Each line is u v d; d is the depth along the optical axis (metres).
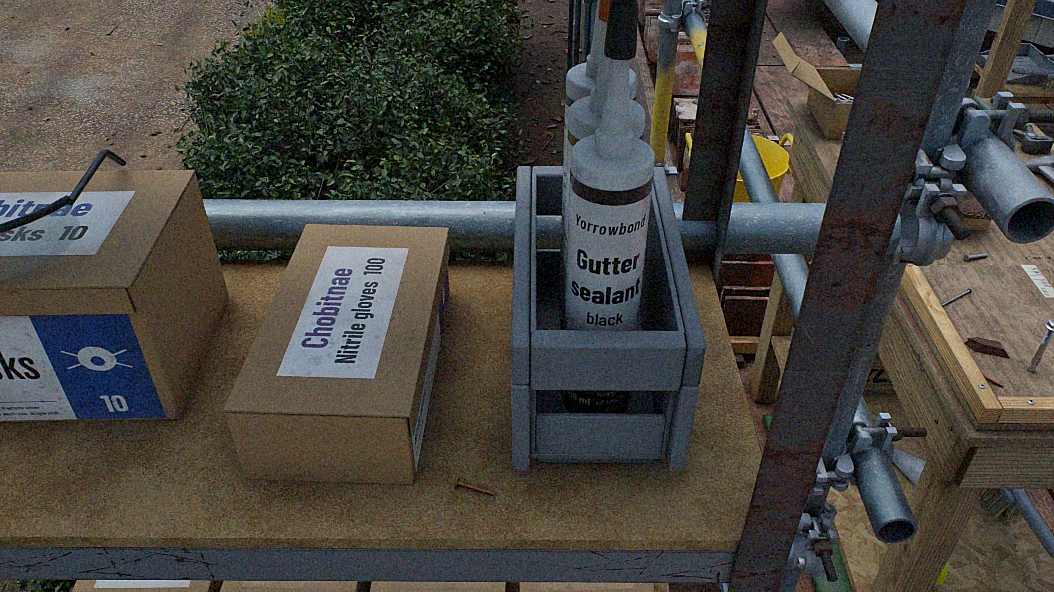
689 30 2.193
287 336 0.611
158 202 0.640
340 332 0.615
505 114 6.769
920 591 1.236
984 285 1.181
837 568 1.659
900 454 1.638
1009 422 0.974
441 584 0.946
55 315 0.576
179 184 0.661
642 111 0.538
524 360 0.523
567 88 0.581
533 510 0.577
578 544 0.563
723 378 0.680
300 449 0.575
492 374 0.682
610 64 0.462
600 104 0.526
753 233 0.780
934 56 0.350
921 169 0.764
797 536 1.136
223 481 0.595
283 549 0.567
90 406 0.630
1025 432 0.981
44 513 0.573
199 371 0.683
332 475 0.590
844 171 0.383
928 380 1.110
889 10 0.338
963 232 0.726
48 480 0.595
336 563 0.576
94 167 0.609
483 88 6.616
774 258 1.406
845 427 1.020
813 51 3.777
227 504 0.580
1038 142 1.487
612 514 0.575
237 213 0.780
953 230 0.731
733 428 0.638
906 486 1.585
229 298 0.758
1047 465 1.048
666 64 2.332
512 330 0.527
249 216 0.779
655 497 0.586
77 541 0.562
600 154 0.489
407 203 0.789
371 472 0.587
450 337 0.718
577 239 0.517
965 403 1.005
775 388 2.028
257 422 0.560
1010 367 1.050
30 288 0.558
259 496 0.585
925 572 1.207
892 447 1.068
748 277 2.220
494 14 6.594
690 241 0.783
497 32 6.580
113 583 0.945
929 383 1.108
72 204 0.573
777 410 0.478
